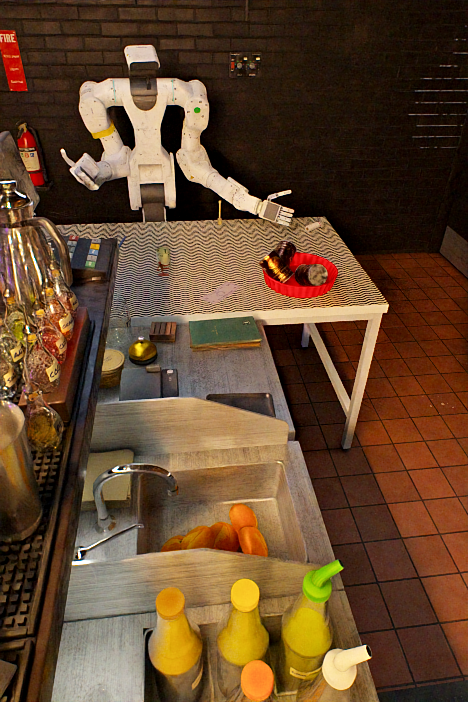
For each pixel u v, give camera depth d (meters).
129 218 3.364
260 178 3.310
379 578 1.674
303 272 1.654
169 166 2.209
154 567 0.746
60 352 0.792
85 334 0.931
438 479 2.022
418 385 2.511
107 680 0.742
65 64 2.780
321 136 3.193
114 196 3.261
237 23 2.764
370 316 1.705
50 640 0.524
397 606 1.598
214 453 1.112
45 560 0.580
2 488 0.527
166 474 0.880
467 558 1.739
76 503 0.681
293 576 0.816
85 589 0.759
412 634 1.528
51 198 3.219
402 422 2.290
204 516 1.119
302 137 3.184
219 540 1.022
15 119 2.914
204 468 1.078
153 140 2.118
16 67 2.755
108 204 3.288
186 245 2.034
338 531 1.818
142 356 1.353
